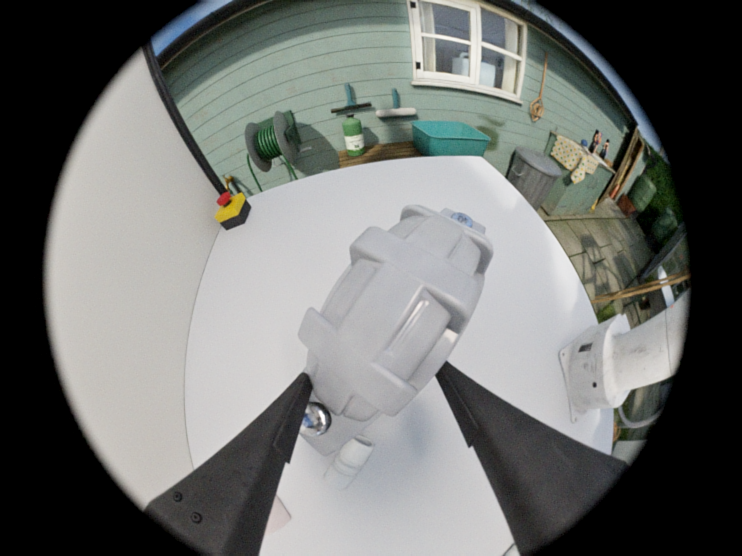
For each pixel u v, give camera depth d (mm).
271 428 51
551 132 815
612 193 1372
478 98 766
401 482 132
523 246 265
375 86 746
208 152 835
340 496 126
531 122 823
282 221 366
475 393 57
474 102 800
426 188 363
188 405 187
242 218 378
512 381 171
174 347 215
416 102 847
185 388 203
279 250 324
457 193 347
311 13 252
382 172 413
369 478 139
